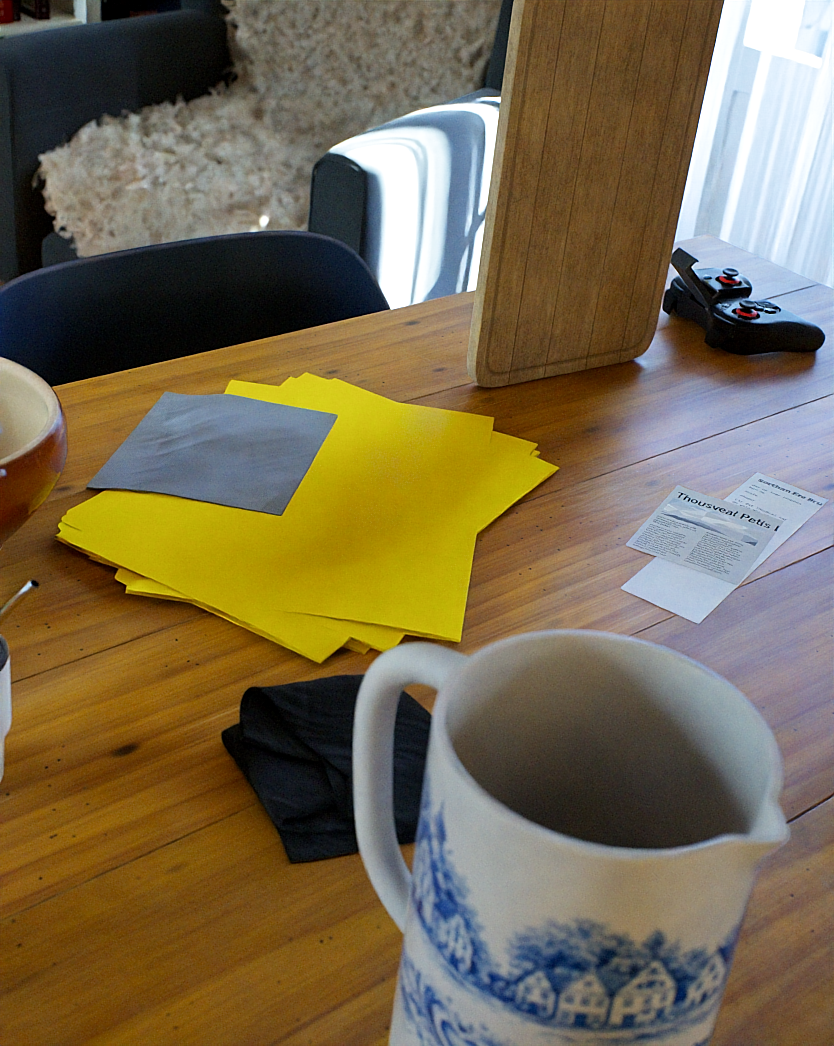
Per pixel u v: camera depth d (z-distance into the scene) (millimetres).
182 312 1567
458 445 1293
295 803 884
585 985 617
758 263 1768
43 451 1029
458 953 642
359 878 859
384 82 2951
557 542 1191
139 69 2880
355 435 1289
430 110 2591
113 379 1354
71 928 809
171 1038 756
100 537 1116
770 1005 813
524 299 1380
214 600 1058
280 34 3038
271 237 1599
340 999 785
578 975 614
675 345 1543
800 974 833
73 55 2719
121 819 881
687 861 587
